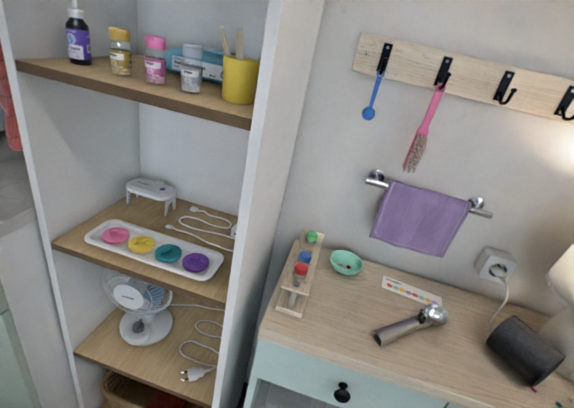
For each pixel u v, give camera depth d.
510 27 0.592
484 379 0.601
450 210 0.709
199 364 0.883
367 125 0.735
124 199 0.870
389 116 0.715
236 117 0.455
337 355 0.593
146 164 0.905
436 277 0.859
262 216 0.634
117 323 0.945
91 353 0.851
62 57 0.581
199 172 0.874
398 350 0.625
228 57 0.482
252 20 0.678
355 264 0.824
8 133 0.577
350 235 0.869
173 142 0.853
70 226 0.718
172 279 0.650
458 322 0.725
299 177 0.832
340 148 0.773
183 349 0.913
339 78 0.706
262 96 0.431
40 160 0.598
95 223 0.757
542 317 0.797
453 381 0.585
